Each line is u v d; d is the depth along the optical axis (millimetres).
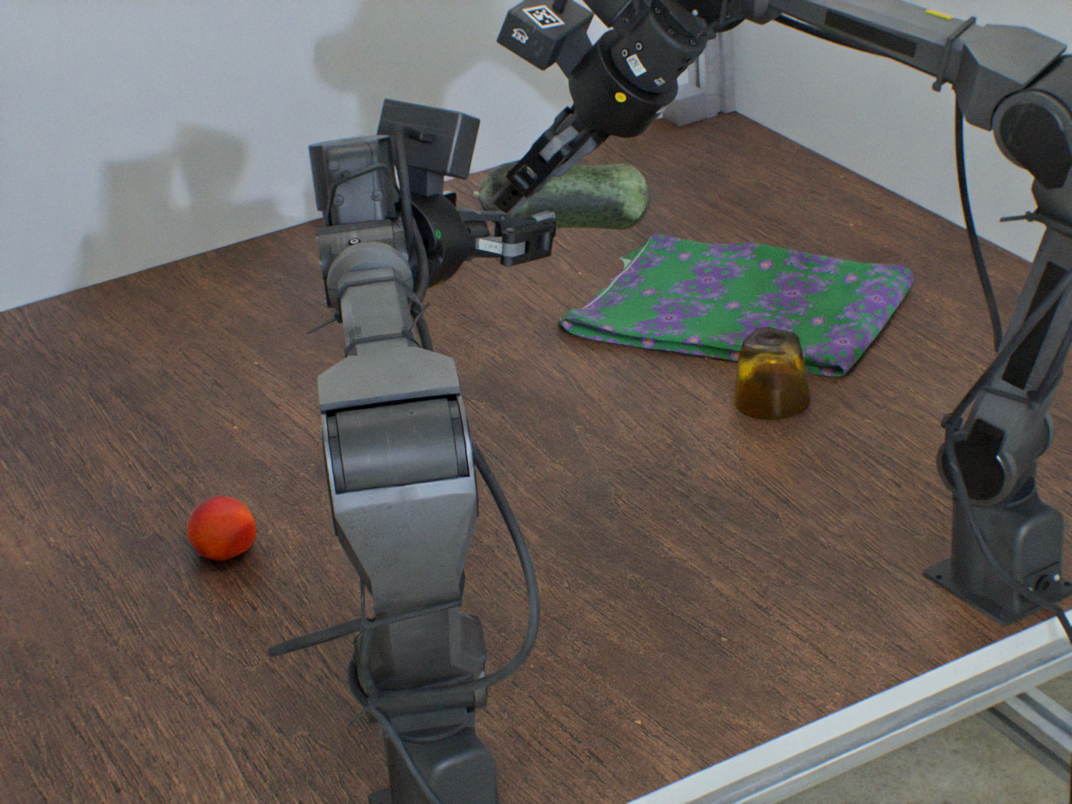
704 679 1697
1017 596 1725
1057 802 2645
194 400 2144
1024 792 2665
